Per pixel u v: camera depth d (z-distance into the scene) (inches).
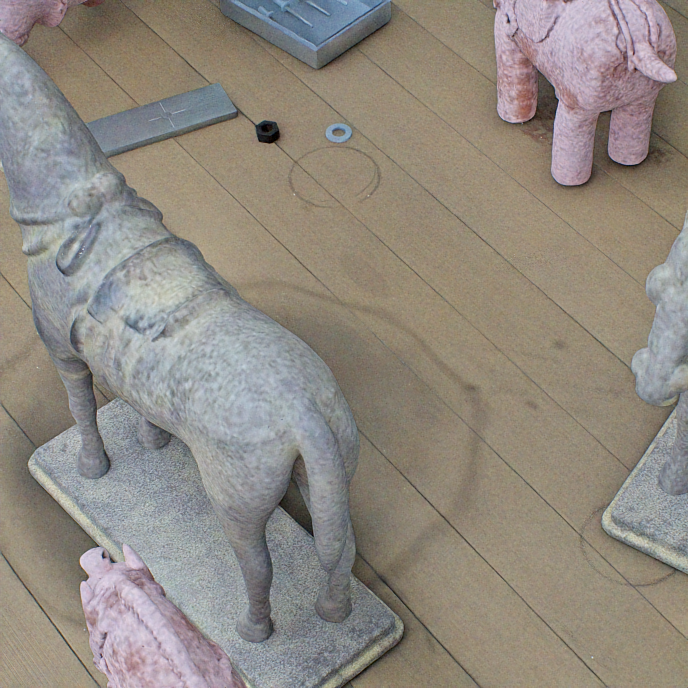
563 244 38.36
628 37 35.92
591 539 33.04
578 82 36.87
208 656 25.39
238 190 39.84
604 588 32.28
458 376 35.87
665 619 31.79
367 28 43.18
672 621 31.76
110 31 43.92
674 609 31.93
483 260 38.10
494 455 34.45
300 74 42.56
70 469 33.84
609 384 35.61
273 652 30.94
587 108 37.22
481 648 31.49
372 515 33.55
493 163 40.20
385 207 39.32
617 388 35.53
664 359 25.11
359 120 41.35
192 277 27.89
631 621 31.78
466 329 36.75
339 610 31.09
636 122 38.87
